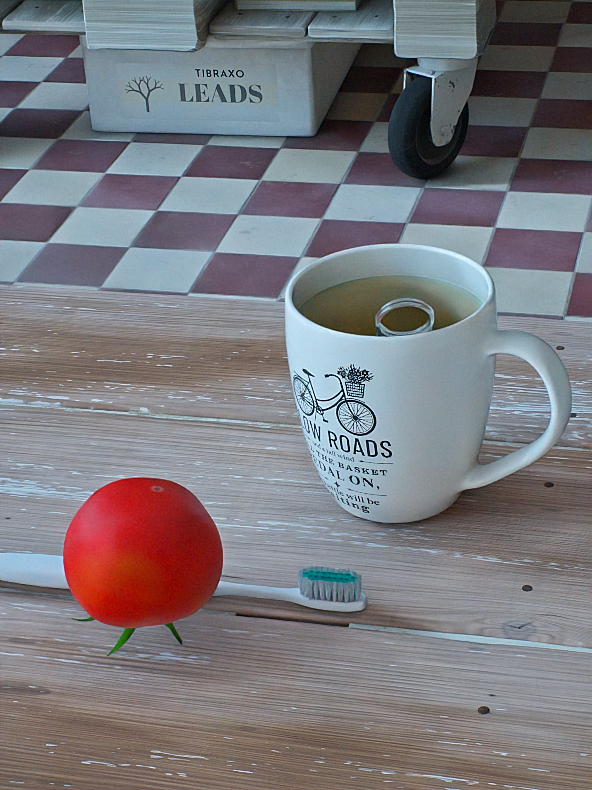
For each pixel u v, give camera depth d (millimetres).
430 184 2077
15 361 927
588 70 2373
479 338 728
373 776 639
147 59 2214
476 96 2316
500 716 663
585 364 889
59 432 861
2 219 2062
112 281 1903
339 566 752
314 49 2187
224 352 922
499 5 2631
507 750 647
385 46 2504
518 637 704
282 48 2167
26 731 672
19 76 2485
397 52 1986
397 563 751
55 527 790
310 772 643
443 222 1984
